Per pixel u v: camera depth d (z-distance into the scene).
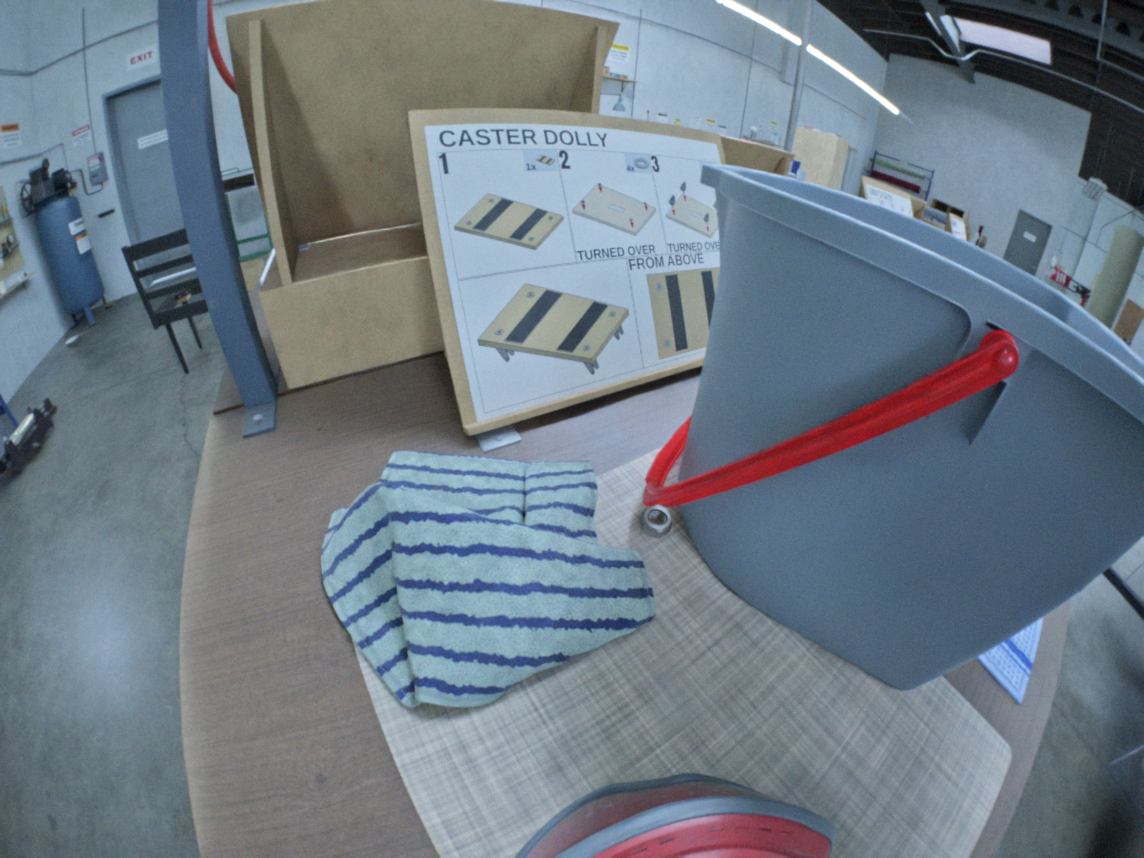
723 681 0.226
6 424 1.266
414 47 0.339
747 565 0.259
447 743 0.190
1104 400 0.073
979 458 0.125
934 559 0.156
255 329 0.391
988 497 0.126
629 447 0.412
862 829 0.127
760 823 0.110
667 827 0.113
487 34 0.358
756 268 0.201
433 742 0.189
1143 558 0.824
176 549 1.047
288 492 0.331
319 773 0.160
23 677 0.428
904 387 0.132
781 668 0.230
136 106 2.168
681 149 0.492
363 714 0.197
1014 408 0.107
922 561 0.161
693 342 0.528
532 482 0.344
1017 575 0.120
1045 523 0.104
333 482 0.347
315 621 0.241
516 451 0.399
